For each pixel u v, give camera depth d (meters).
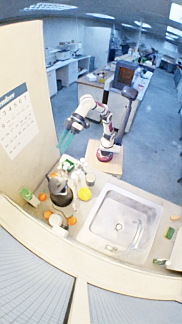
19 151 0.657
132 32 6.131
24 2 0.670
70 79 3.691
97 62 4.495
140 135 2.713
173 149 2.556
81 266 0.402
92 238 0.794
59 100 3.344
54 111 3.033
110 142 1.121
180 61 5.799
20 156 0.681
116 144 1.185
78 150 2.375
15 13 1.066
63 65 3.031
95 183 1.043
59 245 0.447
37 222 0.546
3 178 0.605
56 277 0.273
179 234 0.752
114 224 1.010
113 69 2.622
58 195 0.773
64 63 3.094
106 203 1.119
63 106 3.171
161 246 0.750
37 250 0.392
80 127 0.564
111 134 1.037
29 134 0.681
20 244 0.384
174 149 2.559
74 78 3.851
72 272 0.355
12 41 0.299
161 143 2.628
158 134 2.789
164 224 0.853
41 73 0.541
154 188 2.012
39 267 0.283
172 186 2.040
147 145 2.558
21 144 0.652
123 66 1.677
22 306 0.080
